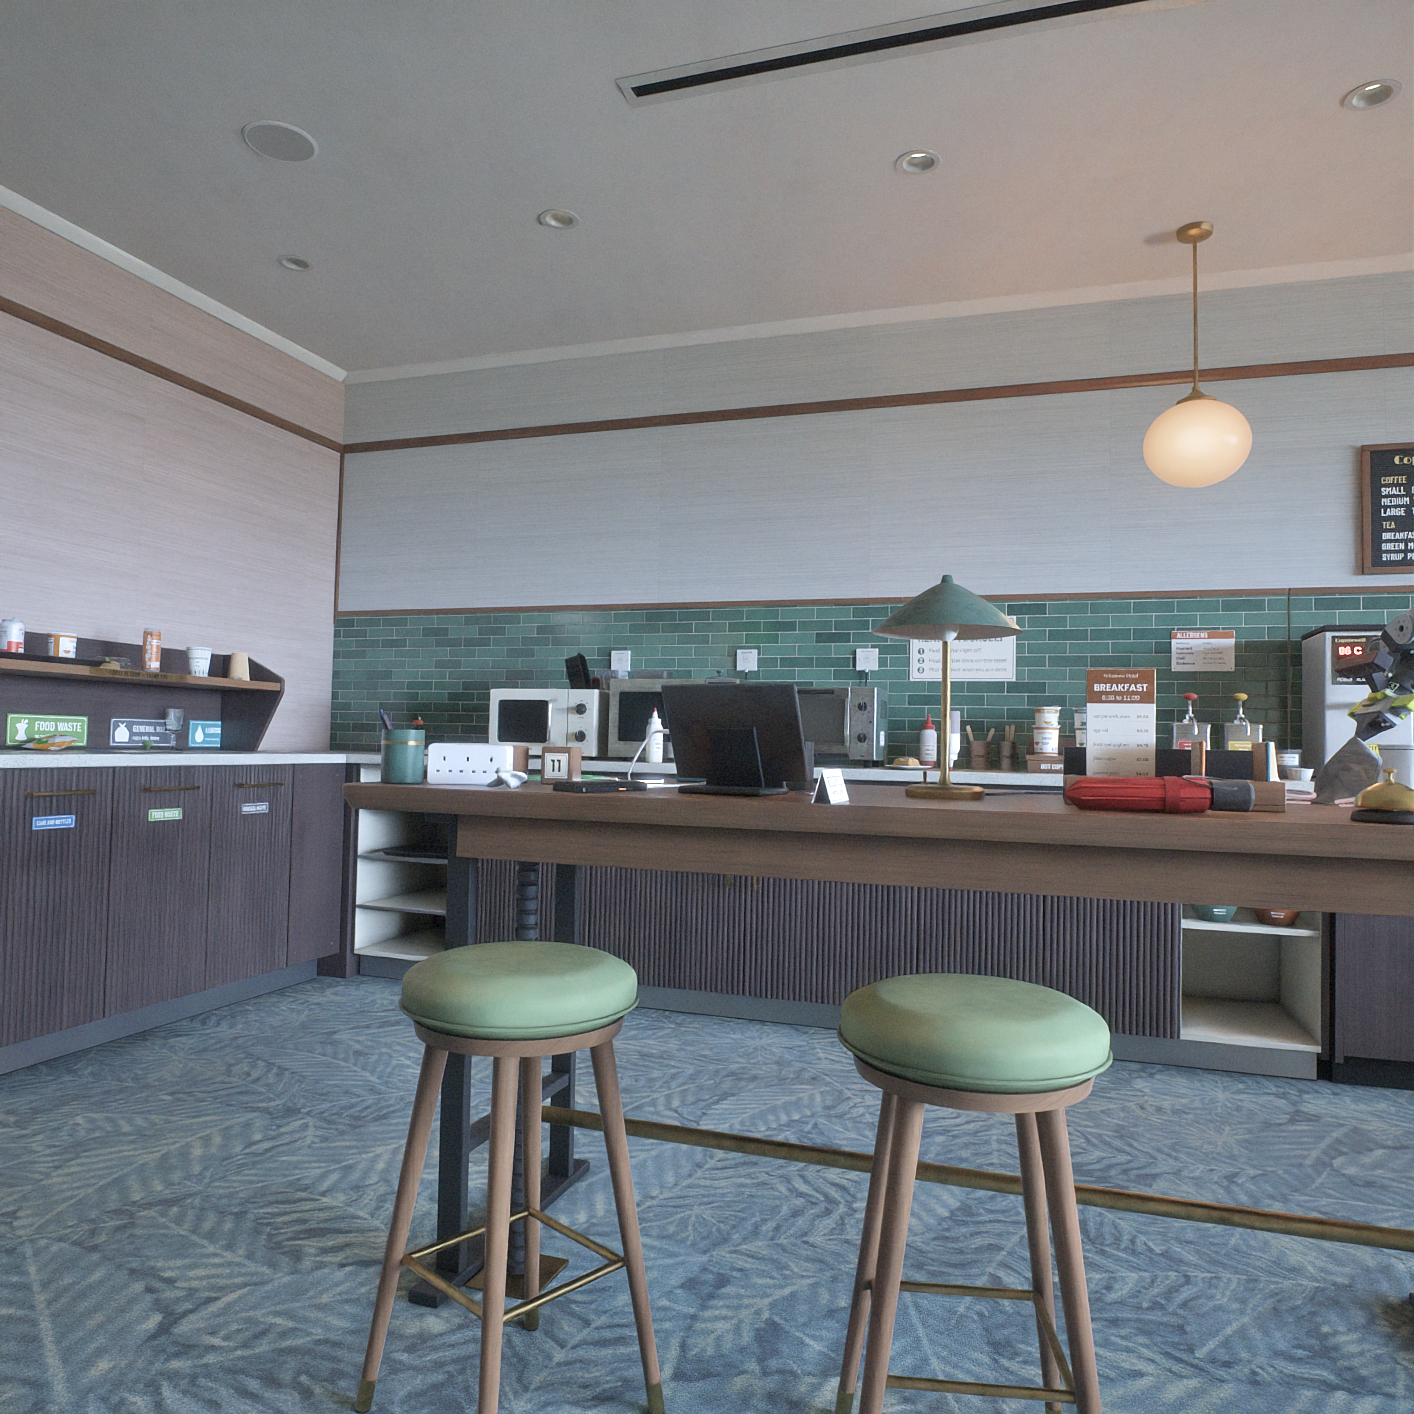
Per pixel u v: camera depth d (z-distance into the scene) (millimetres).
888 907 3394
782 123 2852
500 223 3446
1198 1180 2308
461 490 4701
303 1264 1854
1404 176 3012
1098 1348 1644
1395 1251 1979
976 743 3634
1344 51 2481
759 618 4199
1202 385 3708
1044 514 3866
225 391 4218
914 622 1655
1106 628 3766
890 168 3063
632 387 4447
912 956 3360
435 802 1667
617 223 3431
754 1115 2673
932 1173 1753
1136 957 3145
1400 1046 2902
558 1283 1815
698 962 3598
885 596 4046
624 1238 1463
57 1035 2977
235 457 4276
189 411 4040
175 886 3301
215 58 2611
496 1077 1347
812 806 1462
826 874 1561
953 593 1697
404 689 4736
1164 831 1311
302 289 3986
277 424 4485
